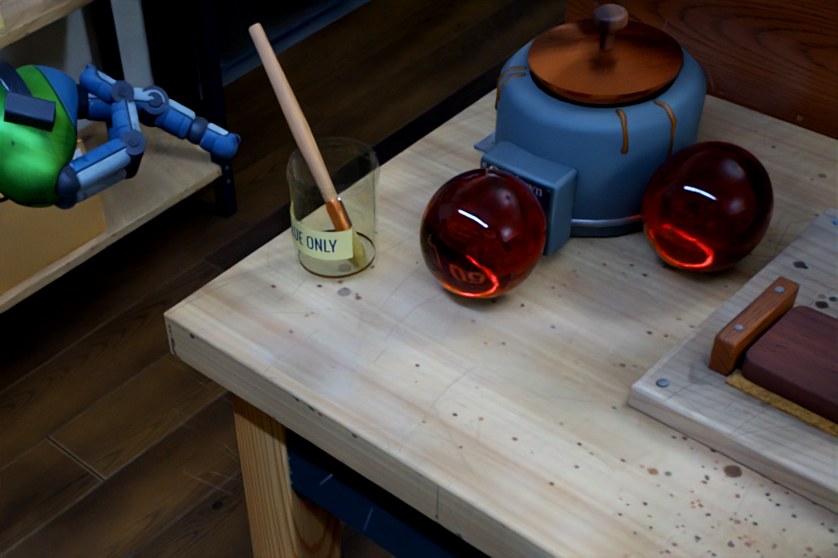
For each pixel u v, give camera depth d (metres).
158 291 2.368
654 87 0.858
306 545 1.068
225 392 2.163
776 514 0.736
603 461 0.776
